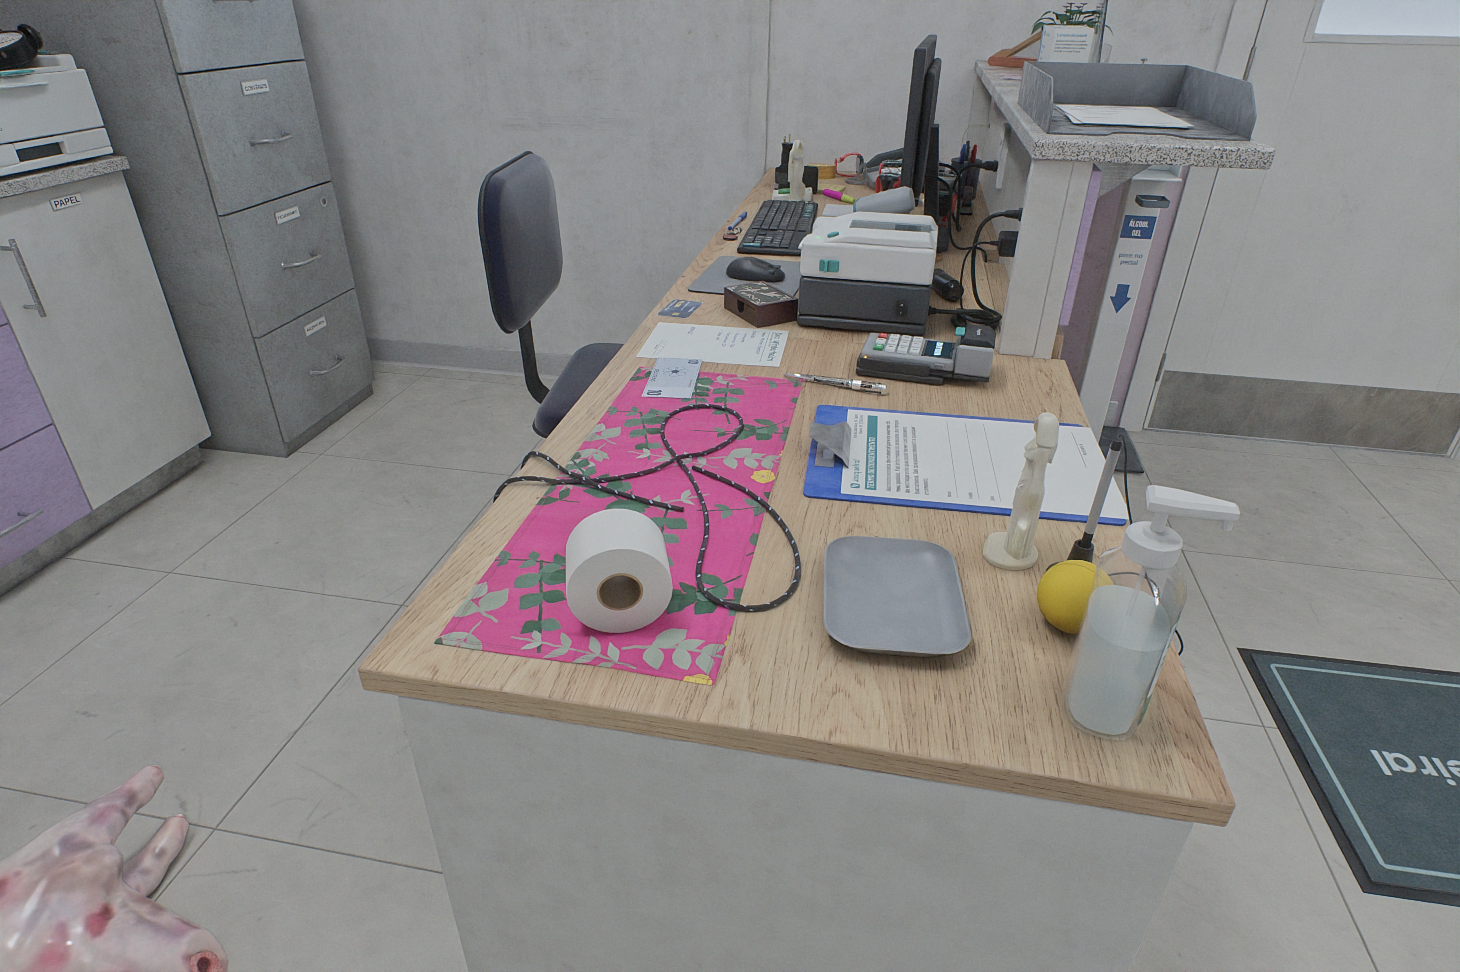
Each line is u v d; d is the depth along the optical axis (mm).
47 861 1144
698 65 2426
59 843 1167
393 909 1289
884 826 643
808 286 1305
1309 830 1426
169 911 1160
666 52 2425
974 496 898
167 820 1361
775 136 2482
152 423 2212
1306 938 1264
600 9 2402
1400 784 1503
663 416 1063
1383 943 1258
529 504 882
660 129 2535
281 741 1570
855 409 1081
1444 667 1774
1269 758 1559
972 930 685
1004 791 601
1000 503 886
